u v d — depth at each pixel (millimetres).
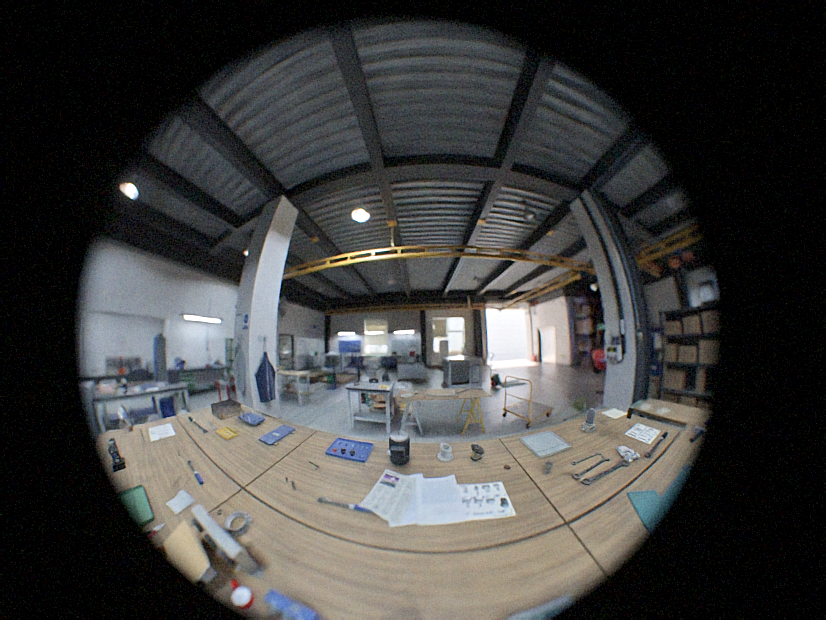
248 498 320
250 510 268
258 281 1930
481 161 1727
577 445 523
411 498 506
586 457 397
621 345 1185
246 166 1148
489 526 294
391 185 2555
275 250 2186
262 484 432
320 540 255
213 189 1293
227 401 1047
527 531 213
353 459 780
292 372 3486
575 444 541
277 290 2372
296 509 365
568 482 329
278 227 2129
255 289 1889
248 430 849
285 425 1046
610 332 1409
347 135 1366
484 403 3374
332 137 1322
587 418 622
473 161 1769
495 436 1960
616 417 528
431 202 3086
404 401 3678
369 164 1981
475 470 641
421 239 4713
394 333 10238
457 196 2783
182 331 2192
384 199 2591
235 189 1623
